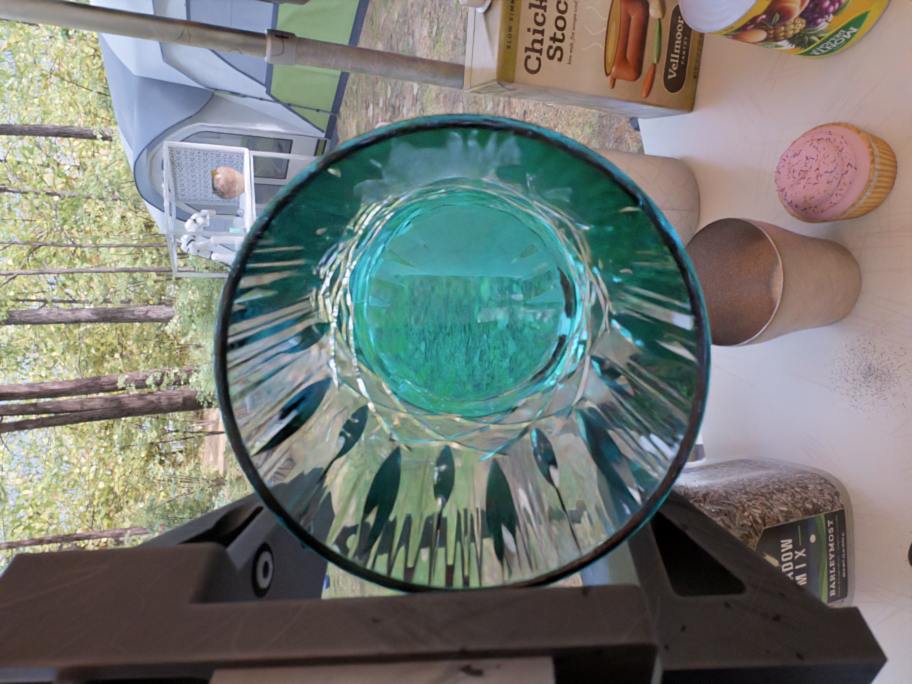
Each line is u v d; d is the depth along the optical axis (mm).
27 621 72
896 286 350
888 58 350
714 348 479
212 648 67
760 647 84
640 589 69
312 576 114
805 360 406
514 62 416
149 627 70
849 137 335
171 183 5615
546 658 65
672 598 92
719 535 101
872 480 367
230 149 5161
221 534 102
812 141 341
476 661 65
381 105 4127
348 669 66
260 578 89
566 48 429
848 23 349
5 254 27806
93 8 386
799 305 335
